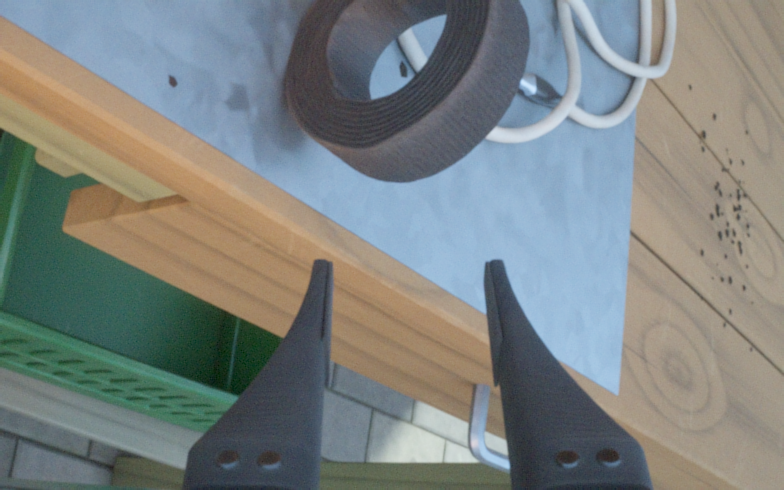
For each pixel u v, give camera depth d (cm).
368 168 35.6
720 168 73.4
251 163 36.3
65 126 32.5
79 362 93.8
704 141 71.9
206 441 20.3
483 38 33.0
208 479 19.4
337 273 41.4
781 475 78.4
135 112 32.6
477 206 47.3
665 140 65.7
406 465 111.2
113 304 111.1
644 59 63.0
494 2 33.6
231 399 101.4
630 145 61.1
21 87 30.4
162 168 34.5
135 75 32.6
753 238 77.7
